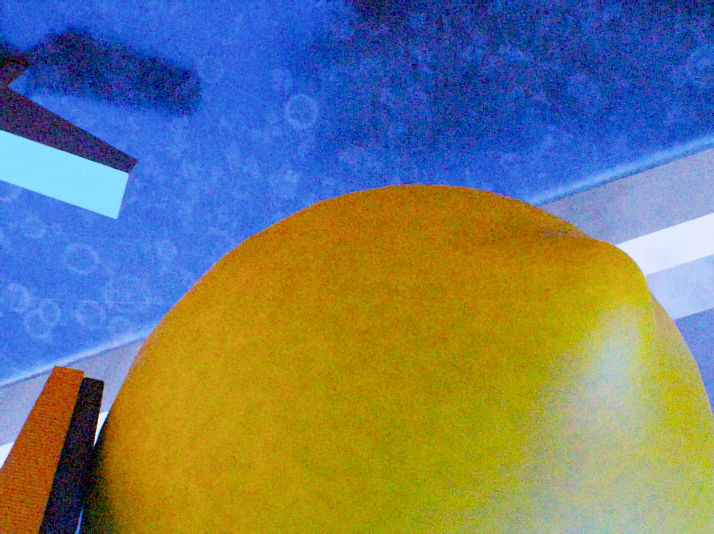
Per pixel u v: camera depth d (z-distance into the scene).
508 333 0.097
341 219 0.108
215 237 0.238
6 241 0.243
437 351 0.097
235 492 0.098
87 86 0.230
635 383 0.099
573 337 0.096
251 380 0.100
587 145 0.224
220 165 0.233
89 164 0.203
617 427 0.098
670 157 0.224
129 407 0.112
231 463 0.099
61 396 0.118
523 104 0.223
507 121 0.224
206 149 0.232
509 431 0.095
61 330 0.249
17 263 0.245
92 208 0.206
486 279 0.099
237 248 0.116
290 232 0.110
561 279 0.097
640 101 0.220
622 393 0.098
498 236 0.104
